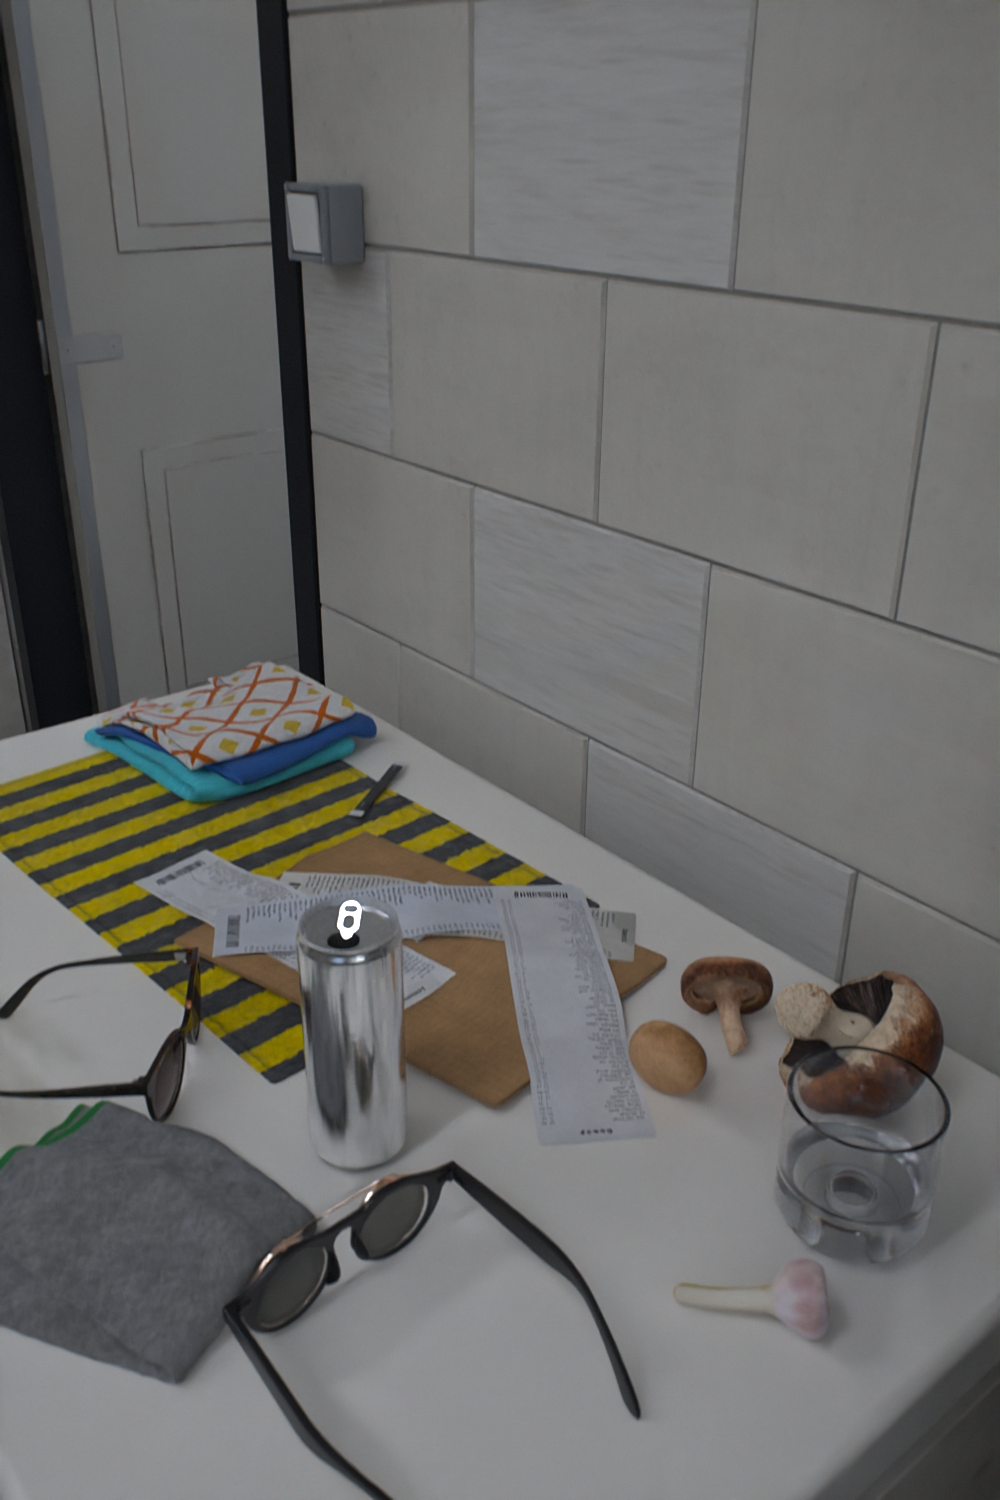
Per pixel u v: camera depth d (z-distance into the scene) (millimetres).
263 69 1296
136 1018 882
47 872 1047
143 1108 802
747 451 952
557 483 1127
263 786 1173
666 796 1126
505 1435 604
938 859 917
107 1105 782
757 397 931
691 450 995
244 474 2525
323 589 1495
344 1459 558
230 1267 658
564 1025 864
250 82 2269
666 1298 675
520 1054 839
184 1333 635
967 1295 678
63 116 2091
